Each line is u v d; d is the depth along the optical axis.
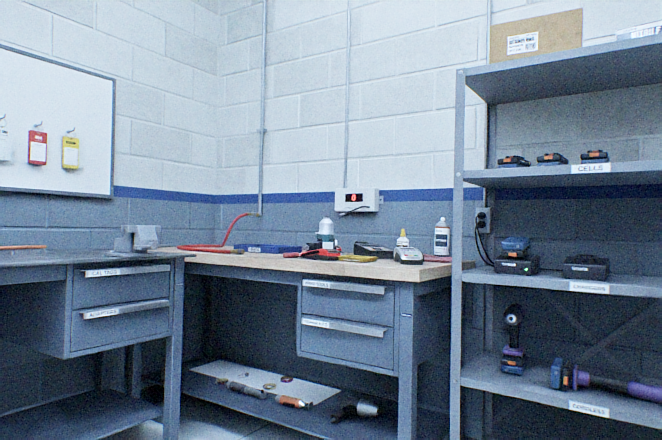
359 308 1.701
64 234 2.226
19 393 2.077
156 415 2.021
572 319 1.857
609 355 1.786
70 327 1.653
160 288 1.959
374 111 2.384
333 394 2.295
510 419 1.982
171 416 2.008
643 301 1.737
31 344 1.762
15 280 1.512
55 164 2.166
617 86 1.761
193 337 2.875
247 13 2.901
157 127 2.646
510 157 1.720
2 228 2.017
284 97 2.724
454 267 1.666
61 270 1.629
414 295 1.590
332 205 2.512
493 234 2.029
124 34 2.477
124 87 2.477
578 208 1.864
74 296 1.663
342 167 2.483
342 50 2.508
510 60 1.584
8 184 2.009
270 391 2.318
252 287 2.818
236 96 2.937
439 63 2.198
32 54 2.082
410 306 1.585
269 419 2.000
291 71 2.695
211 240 2.987
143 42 2.571
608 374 1.733
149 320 1.917
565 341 1.876
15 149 2.030
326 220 2.145
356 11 2.461
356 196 2.369
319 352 1.794
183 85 2.795
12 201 2.044
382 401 2.221
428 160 2.214
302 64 2.651
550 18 1.627
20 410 2.082
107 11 2.399
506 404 1.992
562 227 1.890
